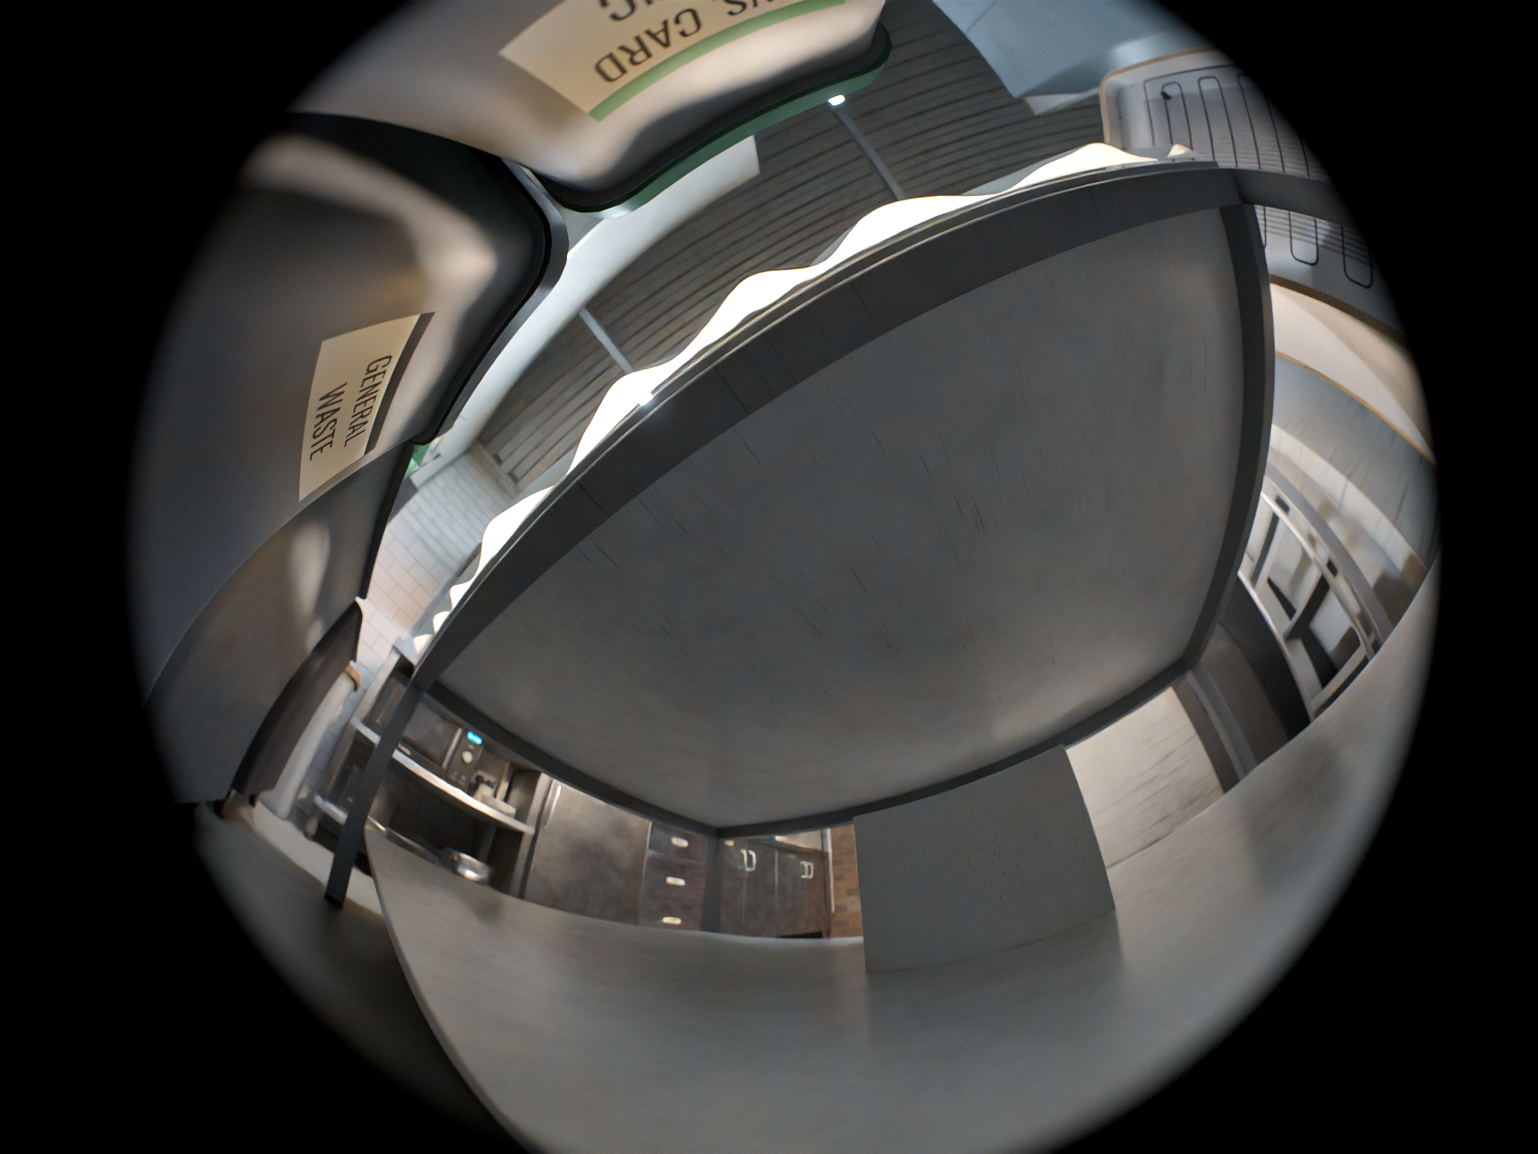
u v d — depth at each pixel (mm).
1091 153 170
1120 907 168
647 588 468
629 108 95
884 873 383
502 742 763
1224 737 452
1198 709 740
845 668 570
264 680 149
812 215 2576
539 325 1412
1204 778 631
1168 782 748
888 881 371
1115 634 567
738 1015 140
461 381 241
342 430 129
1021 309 268
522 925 282
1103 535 422
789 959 414
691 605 485
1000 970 157
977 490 386
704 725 684
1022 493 387
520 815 1200
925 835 397
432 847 801
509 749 771
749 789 924
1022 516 406
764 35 69
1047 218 177
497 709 723
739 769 827
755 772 838
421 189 80
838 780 886
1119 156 148
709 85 103
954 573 457
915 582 465
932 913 306
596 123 94
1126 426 325
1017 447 354
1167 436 324
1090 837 262
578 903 983
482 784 1150
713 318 315
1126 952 72
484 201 131
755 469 374
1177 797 678
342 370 95
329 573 280
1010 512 403
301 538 174
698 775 863
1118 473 364
